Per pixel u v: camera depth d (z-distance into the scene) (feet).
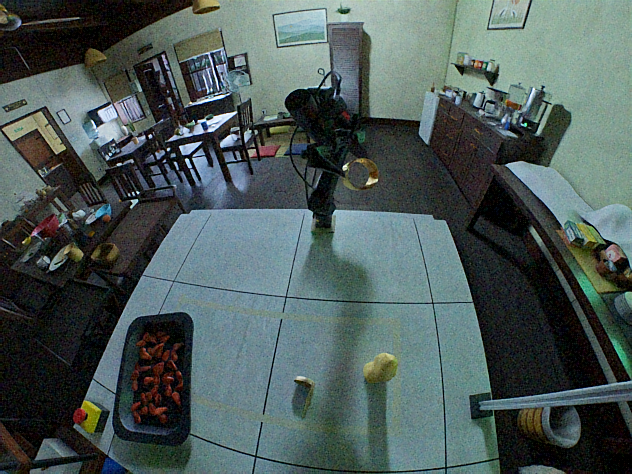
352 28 7.163
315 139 1.477
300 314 1.849
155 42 8.020
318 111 1.289
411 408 1.234
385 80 10.024
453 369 1.370
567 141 3.228
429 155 9.202
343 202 7.067
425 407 1.219
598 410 1.908
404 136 10.805
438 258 2.113
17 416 2.210
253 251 2.374
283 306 1.912
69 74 6.993
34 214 5.834
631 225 1.706
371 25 7.725
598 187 2.580
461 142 6.546
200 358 1.589
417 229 2.413
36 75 5.212
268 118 10.186
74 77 7.377
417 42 7.992
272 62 9.713
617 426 1.468
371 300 1.885
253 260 2.289
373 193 7.304
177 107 17.195
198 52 8.901
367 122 12.212
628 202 1.943
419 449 1.018
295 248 2.359
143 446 1.018
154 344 1.653
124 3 5.699
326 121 1.359
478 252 5.272
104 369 1.422
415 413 1.203
